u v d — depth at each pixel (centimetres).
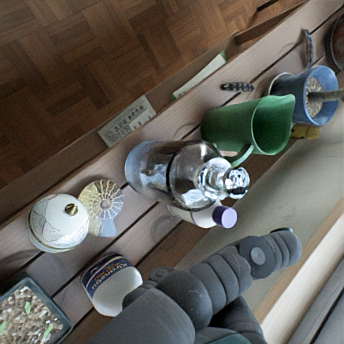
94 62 105.1
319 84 66.7
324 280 49.8
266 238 12.3
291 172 72.8
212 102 61.9
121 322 8.8
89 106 105.3
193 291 9.8
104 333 8.6
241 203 72.4
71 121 102.5
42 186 80.9
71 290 49.5
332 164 67.6
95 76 105.6
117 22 108.3
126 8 109.7
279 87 67.4
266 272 11.3
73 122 102.9
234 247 11.5
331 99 61.3
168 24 119.5
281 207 63.9
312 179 66.6
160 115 55.5
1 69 90.9
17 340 42.7
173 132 57.4
